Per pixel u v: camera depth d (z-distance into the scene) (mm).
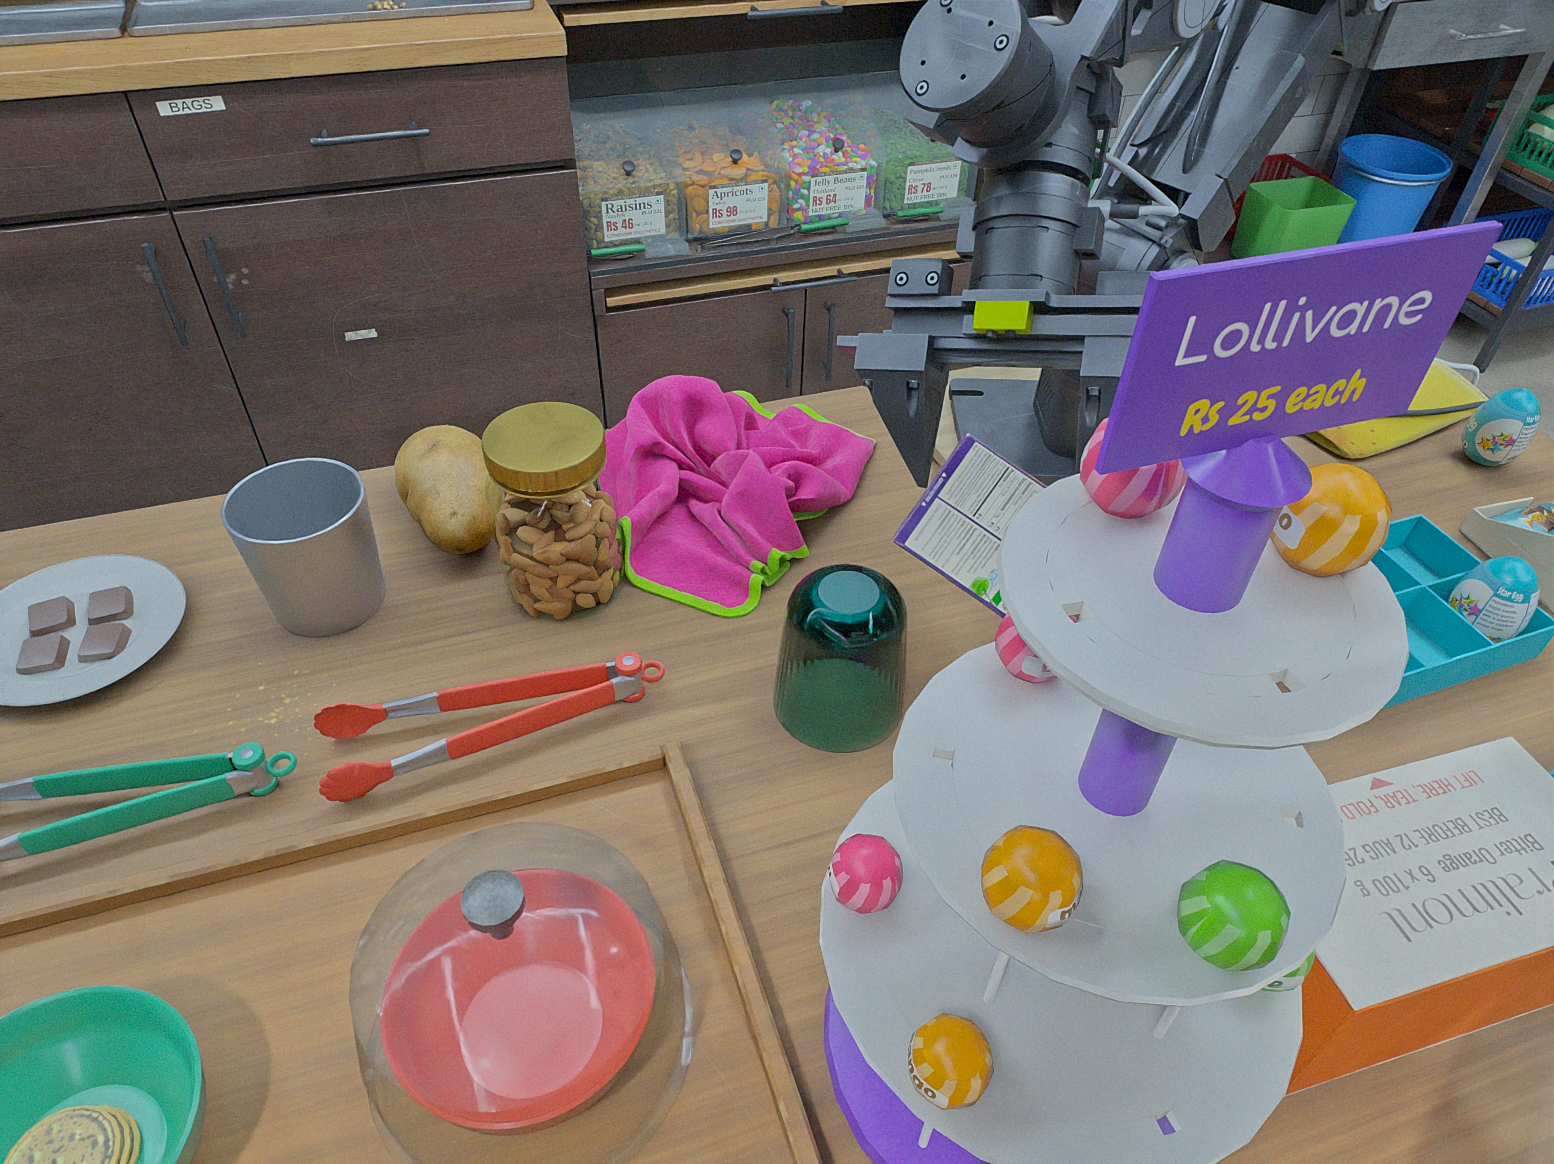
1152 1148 363
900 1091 375
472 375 1914
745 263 1936
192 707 627
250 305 1705
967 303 559
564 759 606
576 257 1830
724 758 609
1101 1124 368
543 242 1793
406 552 731
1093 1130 367
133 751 603
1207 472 258
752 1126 459
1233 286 220
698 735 621
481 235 1751
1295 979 391
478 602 697
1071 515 312
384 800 583
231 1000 493
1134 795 340
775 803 587
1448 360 2686
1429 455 843
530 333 1896
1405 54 2122
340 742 611
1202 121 716
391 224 1692
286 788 587
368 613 680
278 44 1504
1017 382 861
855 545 747
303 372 1808
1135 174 567
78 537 734
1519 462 839
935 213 2041
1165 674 267
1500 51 2194
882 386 592
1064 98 507
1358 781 499
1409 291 239
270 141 1558
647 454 763
